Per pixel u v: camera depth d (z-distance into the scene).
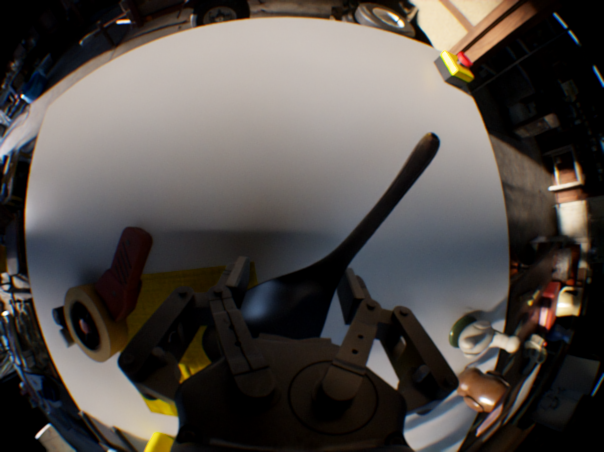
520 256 1.399
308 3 1.169
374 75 0.297
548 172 1.813
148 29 0.911
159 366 0.057
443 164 0.307
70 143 0.196
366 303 0.107
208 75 0.250
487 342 0.230
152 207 0.230
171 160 0.237
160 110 0.235
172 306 0.081
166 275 0.227
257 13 1.082
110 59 0.844
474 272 0.309
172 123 0.239
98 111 0.211
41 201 0.174
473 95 1.413
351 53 0.294
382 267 0.275
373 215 0.146
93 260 0.205
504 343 0.213
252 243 0.250
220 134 0.250
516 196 1.429
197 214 0.240
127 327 0.209
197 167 0.243
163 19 0.937
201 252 0.238
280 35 0.274
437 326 0.288
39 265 0.165
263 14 1.089
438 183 0.302
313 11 1.166
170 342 0.070
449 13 0.576
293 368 0.066
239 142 0.253
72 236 0.196
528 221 1.473
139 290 0.214
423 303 0.285
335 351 0.076
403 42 0.324
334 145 0.274
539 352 0.317
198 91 0.247
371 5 0.770
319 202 0.266
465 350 0.243
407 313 0.098
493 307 0.320
